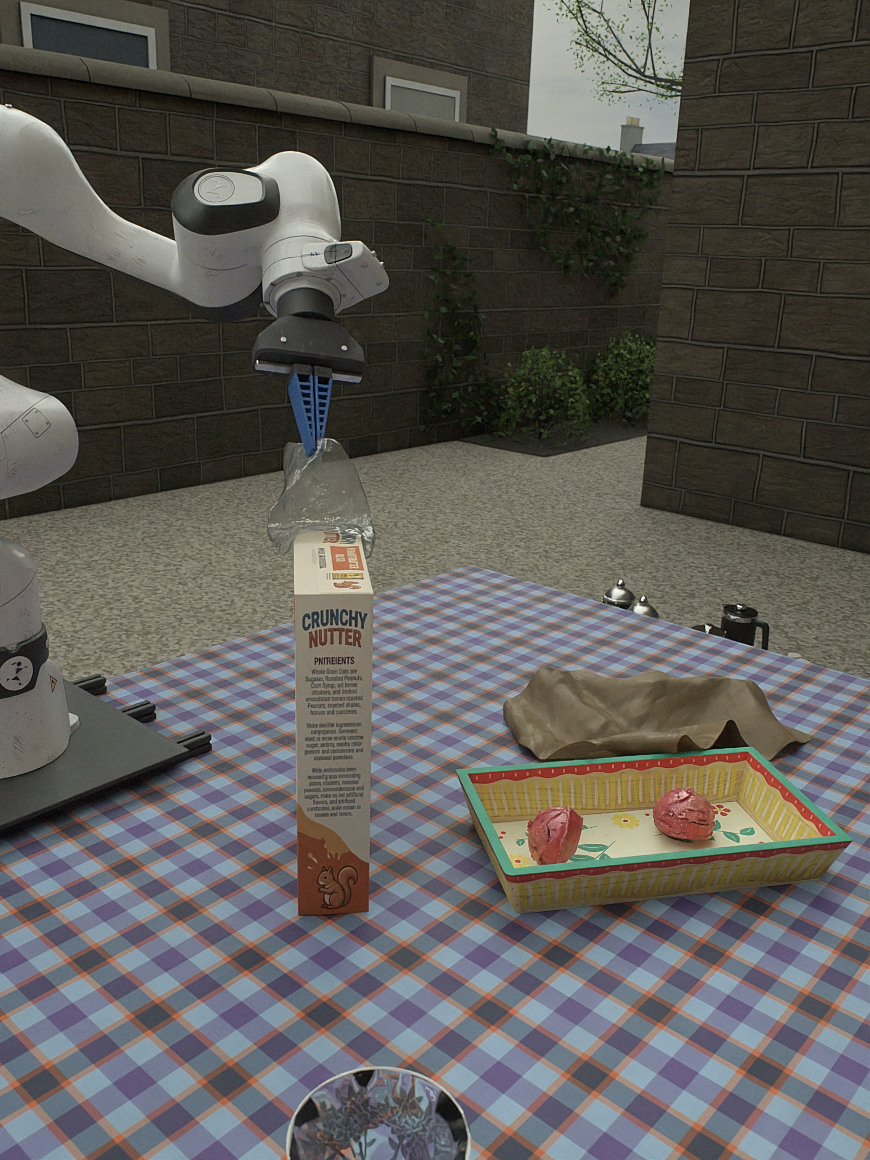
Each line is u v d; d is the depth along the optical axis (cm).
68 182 108.2
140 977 81.4
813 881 97.0
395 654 147.8
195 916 89.0
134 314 514.9
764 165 473.1
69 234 110.7
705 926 90.0
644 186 837.9
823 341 472.5
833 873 98.4
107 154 484.2
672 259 513.9
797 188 465.4
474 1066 73.7
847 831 105.7
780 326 484.5
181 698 131.3
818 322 472.2
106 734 115.4
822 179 457.3
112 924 87.6
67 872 94.5
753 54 465.5
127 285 508.2
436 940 87.0
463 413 730.2
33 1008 77.7
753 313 492.0
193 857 97.5
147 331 522.8
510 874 87.4
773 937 88.8
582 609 169.1
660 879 92.0
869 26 431.0
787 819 102.0
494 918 90.1
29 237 465.4
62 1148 65.8
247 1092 70.7
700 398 520.1
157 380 534.0
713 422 518.2
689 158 496.6
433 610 166.2
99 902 90.4
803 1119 70.0
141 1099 69.8
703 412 520.7
